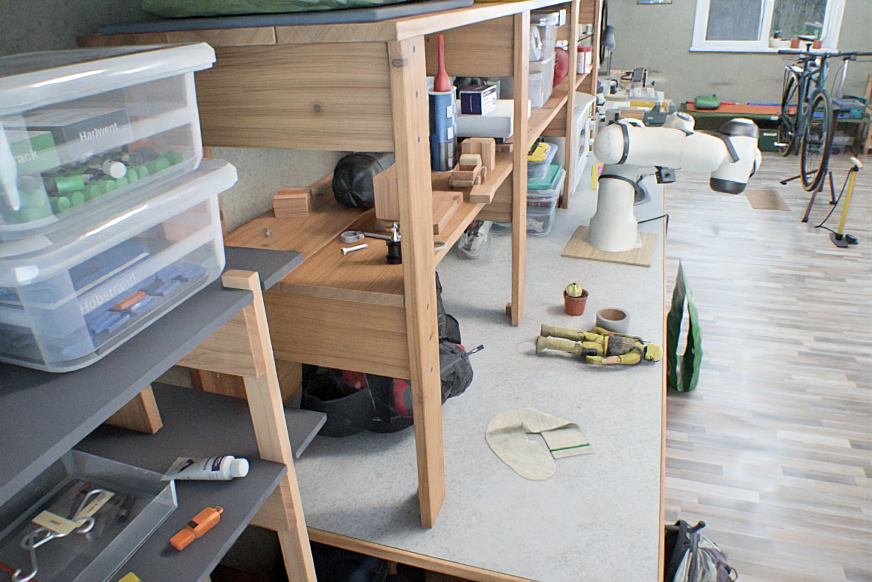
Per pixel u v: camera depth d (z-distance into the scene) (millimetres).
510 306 1618
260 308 671
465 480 1095
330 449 1183
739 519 2230
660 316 1590
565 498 1045
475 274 1865
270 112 792
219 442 791
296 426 815
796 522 2200
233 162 1078
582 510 1019
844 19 6525
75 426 450
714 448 2579
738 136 1715
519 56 1289
